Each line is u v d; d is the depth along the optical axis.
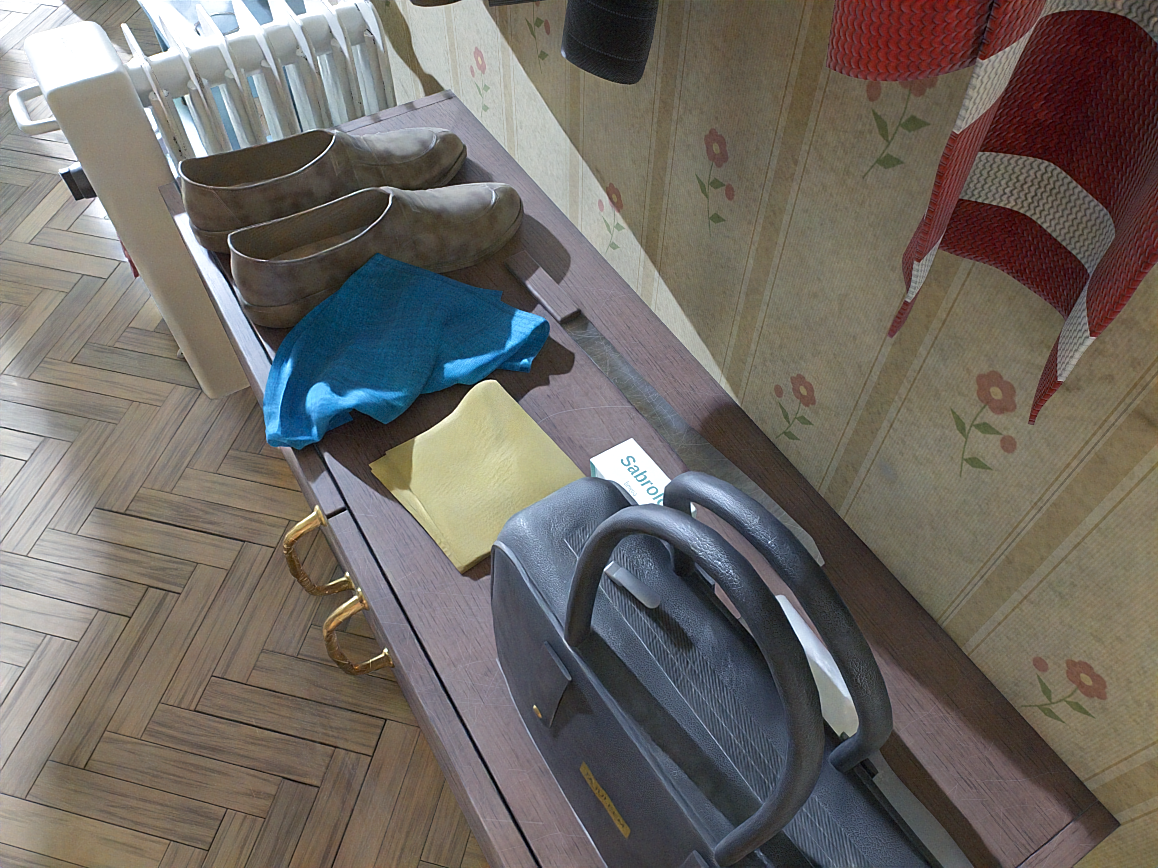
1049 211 0.412
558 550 0.432
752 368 0.709
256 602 1.231
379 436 0.728
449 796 1.079
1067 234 0.407
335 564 1.267
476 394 0.719
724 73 0.580
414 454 0.709
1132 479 0.438
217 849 1.040
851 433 0.629
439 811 1.068
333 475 0.705
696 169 0.657
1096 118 0.372
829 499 0.692
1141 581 0.460
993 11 0.280
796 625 0.579
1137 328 0.401
